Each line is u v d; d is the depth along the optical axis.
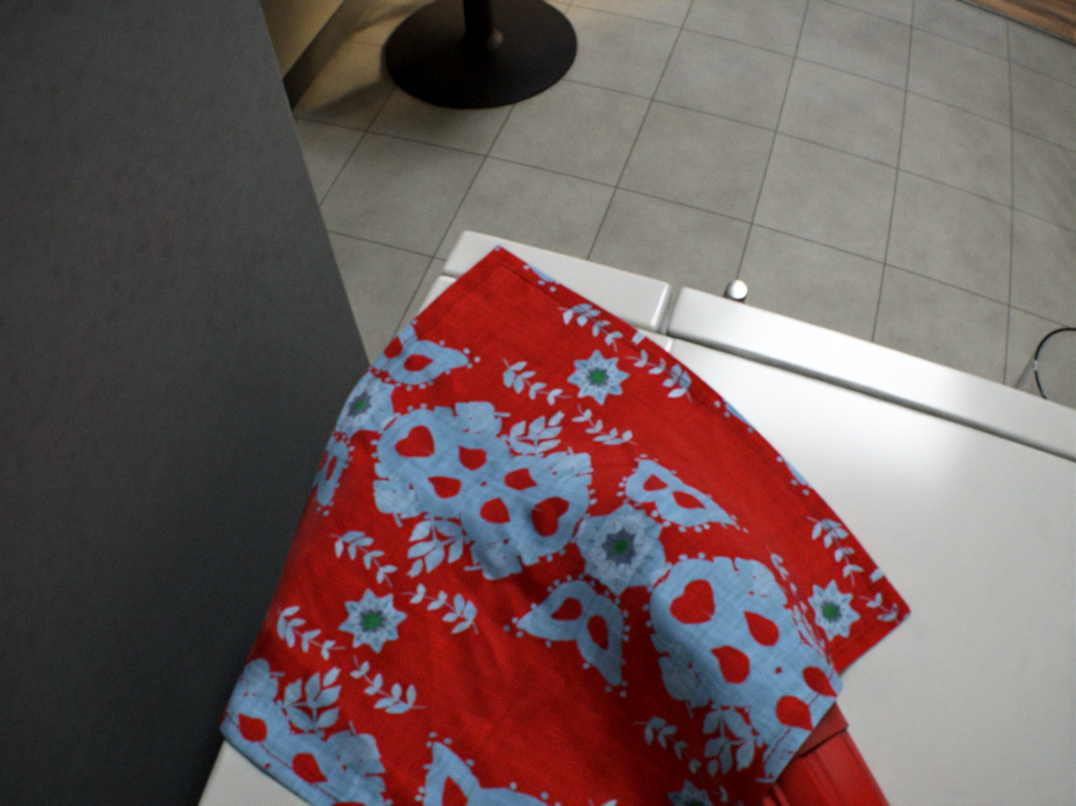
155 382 0.388
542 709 0.360
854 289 1.885
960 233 1.958
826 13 2.326
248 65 0.380
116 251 0.333
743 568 0.340
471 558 0.389
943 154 2.074
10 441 0.299
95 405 0.348
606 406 0.424
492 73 2.181
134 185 0.331
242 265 0.434
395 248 1.952
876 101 2.157
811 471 0.409
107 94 0.296
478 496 0.399
